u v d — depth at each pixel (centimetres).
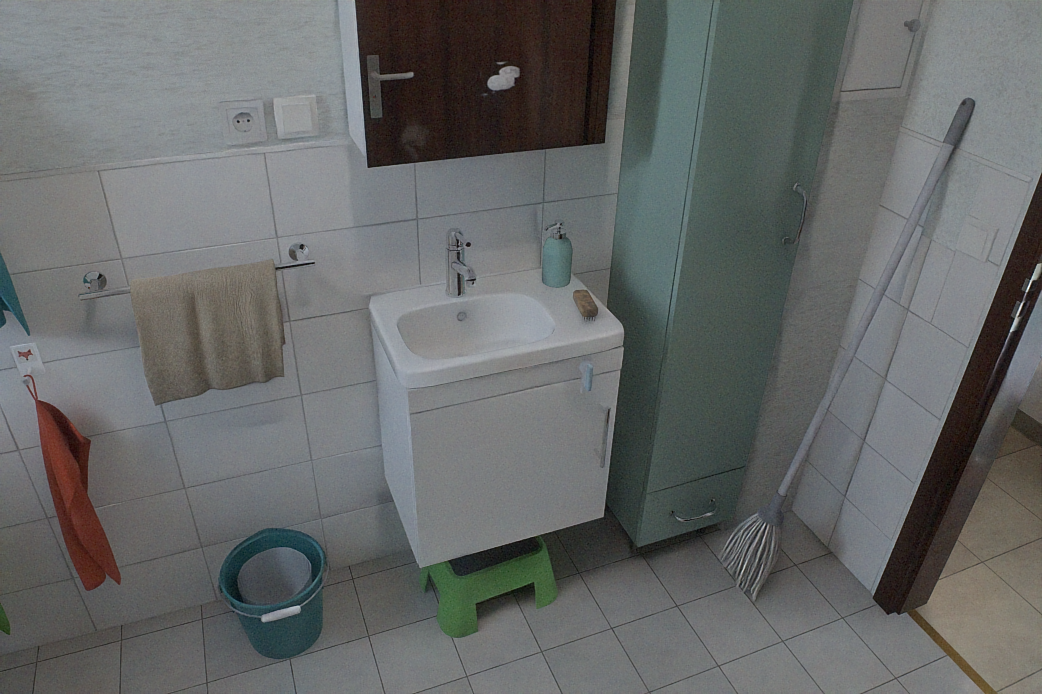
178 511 185.1
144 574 190.8
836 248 187.4
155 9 131.0
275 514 196.8
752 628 201.5
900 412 190.7
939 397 178.6
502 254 182.8
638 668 190.6
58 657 187.5
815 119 159.0
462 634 196.9
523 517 182.1
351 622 200.0
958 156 162.6
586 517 190.8
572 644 196.2
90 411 163.6
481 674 188.2
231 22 136.6
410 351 155.4
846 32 150.8
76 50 129.5
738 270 172.6
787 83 151.7
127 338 158.6
